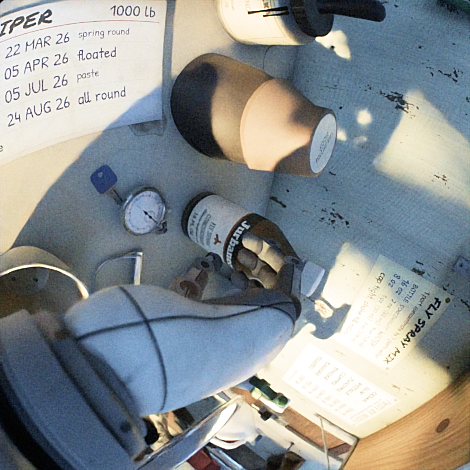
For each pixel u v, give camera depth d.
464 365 0.228
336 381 0.444
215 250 0.257
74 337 0.050
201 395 0.083
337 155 0.312
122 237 0.231
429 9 0.101
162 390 0.061
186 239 0.312
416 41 0.153
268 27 0.153
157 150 0.214
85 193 0.176
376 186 0.288
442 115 0.183
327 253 0.378
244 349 0.084
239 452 1.244
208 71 0.176
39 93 0.099
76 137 0.145
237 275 0.208
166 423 0.167
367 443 0.378
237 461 1.430
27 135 0.109
